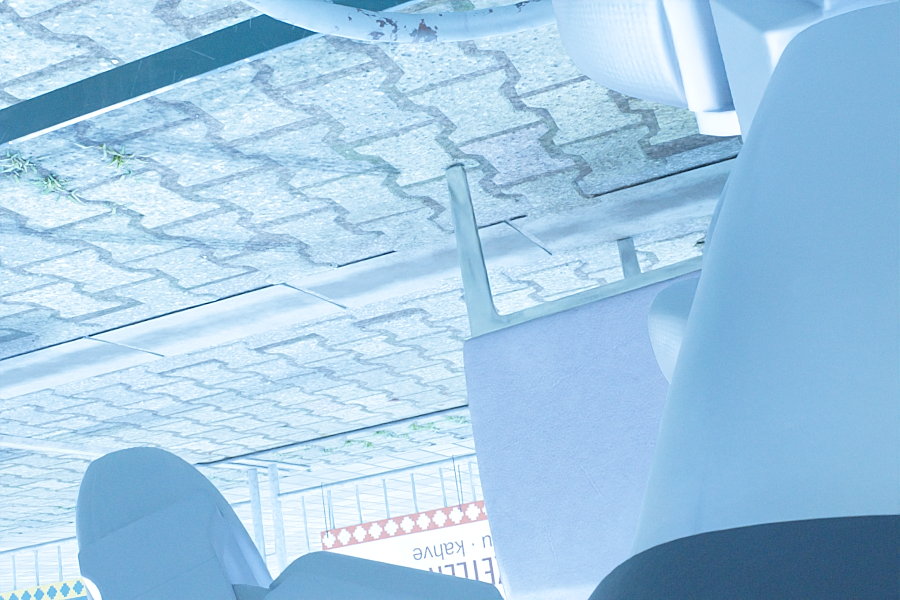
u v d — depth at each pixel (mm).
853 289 66
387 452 4921
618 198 2301
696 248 2705
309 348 3055
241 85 1612
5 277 2198
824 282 67
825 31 92
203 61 864
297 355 3107
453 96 1746
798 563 52
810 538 53
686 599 53
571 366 1803
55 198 1883
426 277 2619
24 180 1800
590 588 1736
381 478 4515
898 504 56
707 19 151
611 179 2201
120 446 3925
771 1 123
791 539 53
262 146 1814
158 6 1395
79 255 2147
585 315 1806
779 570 52
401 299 2764
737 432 64
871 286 65
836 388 62
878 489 57
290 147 1834
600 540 1735
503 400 1857
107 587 112
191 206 2004
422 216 2228
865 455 59
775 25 116
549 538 1779
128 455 141
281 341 2965
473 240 1955
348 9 540
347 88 1668
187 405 3483
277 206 2064
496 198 2195
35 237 2030
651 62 157
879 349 62
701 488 64
